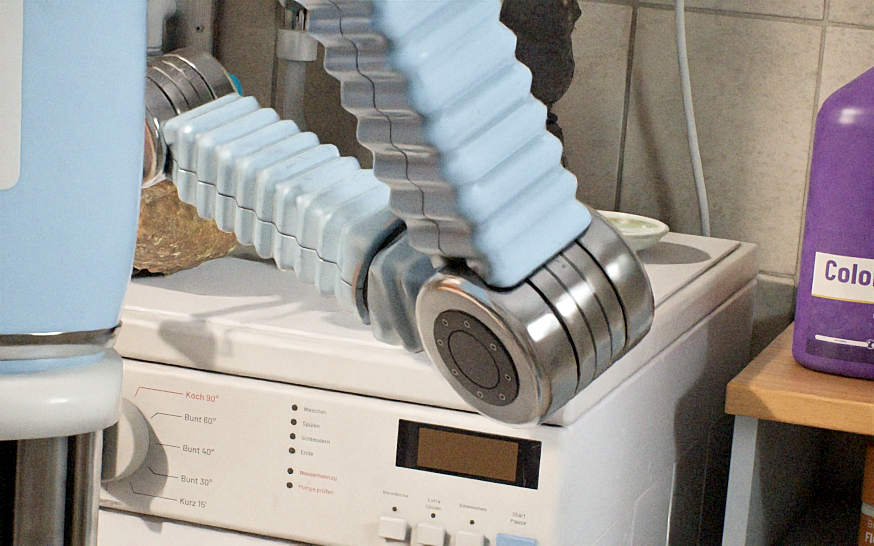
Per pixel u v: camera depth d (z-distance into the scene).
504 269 1.194
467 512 1.434
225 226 1.373
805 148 1.935
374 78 1.173
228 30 2.077
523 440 1.414
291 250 1.340
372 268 1.282
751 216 1.958
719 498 1.874
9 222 1.013
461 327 1.220
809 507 1.915
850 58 1.912
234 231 1.373
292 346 1.455
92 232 1.033
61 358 1.042
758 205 1.954
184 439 1.486
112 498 1.508
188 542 1.503
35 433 1.013
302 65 2.007
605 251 1.223
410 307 1.273
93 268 1.037
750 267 1.867
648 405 1.599
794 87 1.930
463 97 1.173
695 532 1.808
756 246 1.893
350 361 1.444
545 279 1.206
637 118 1.974
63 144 1.019
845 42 1.911
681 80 1.926
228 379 1.472
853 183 1.652
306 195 1.322
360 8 1.151
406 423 1.436
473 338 1.217
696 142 1.934
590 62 1.980
